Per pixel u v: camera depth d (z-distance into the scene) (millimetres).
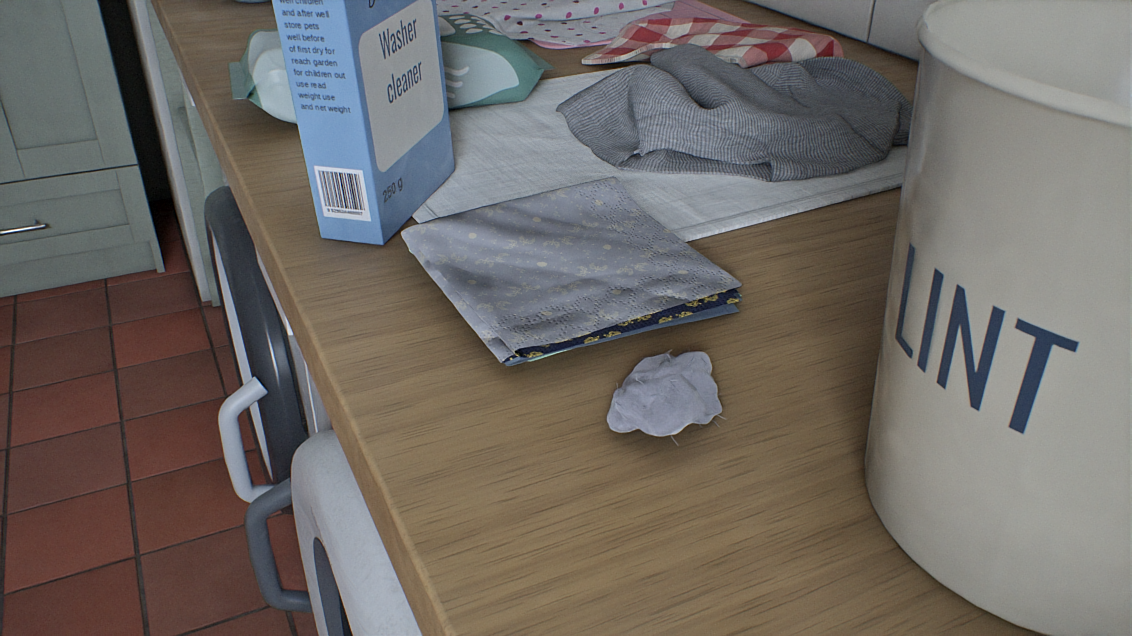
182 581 1469
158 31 1861
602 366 416
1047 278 233
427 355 421
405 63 508
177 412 1846
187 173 2021
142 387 1916
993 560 284
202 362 1999
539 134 663
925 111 264
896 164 624
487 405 389
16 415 1829
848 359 424
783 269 498
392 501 338
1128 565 262
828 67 756
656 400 366
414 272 489
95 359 2002
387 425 376
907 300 287
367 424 377
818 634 289
